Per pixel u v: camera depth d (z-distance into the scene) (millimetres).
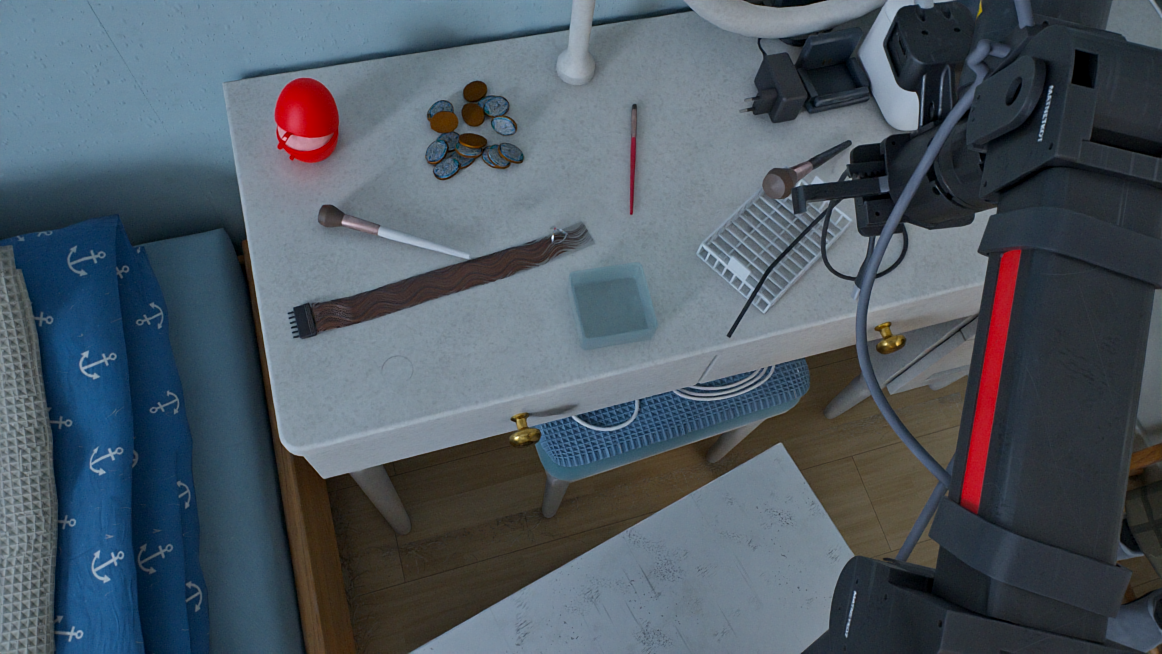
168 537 848
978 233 904
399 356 778
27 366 842
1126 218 332
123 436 852
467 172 864
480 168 868
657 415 1087
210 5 802
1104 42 340
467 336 793
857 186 521
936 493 474
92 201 1014
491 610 712
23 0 741
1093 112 331
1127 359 325
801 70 939
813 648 473
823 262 868
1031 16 393
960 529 336
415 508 1469
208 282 1035
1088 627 312
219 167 1024
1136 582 1560
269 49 874
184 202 1066
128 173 986
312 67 915
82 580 805
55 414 858
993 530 317
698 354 816
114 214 958
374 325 787
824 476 1574
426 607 1407
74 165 948
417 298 800
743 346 834
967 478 347
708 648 719
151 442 887
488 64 922
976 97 401
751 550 757
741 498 775
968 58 404
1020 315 334
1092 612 313
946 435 1635
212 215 1109
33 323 846
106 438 852
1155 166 331
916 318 952
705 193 886
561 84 922
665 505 1520
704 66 954
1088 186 333
